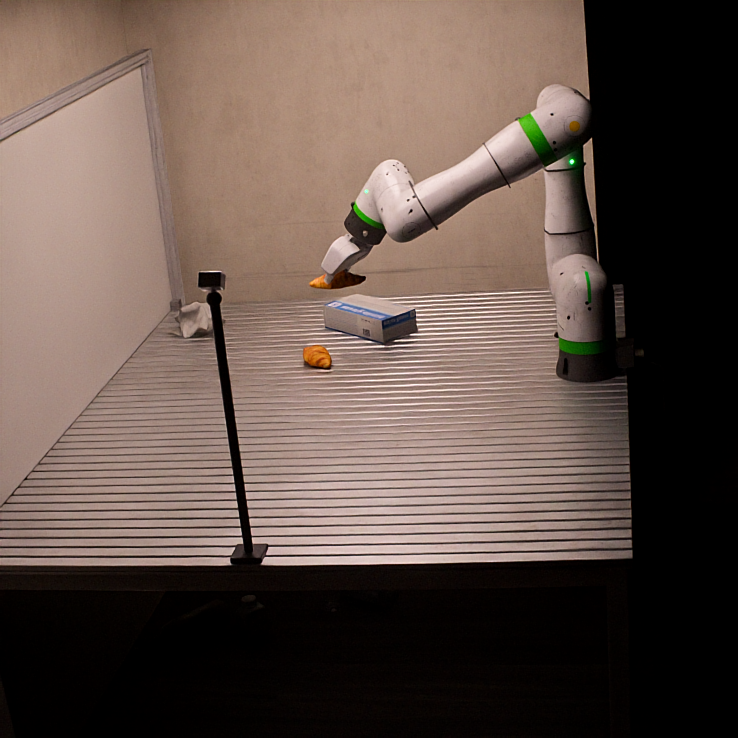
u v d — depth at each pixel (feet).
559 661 12.379
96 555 9.005
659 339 19.804
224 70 13.536
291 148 13.687
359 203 11.111
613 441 9.939
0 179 10.027
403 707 11.949
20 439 10.225
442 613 13.376
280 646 13.084
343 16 13.166
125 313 12.547
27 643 11.073
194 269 14.282
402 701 12.037
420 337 12.367
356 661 12.718
